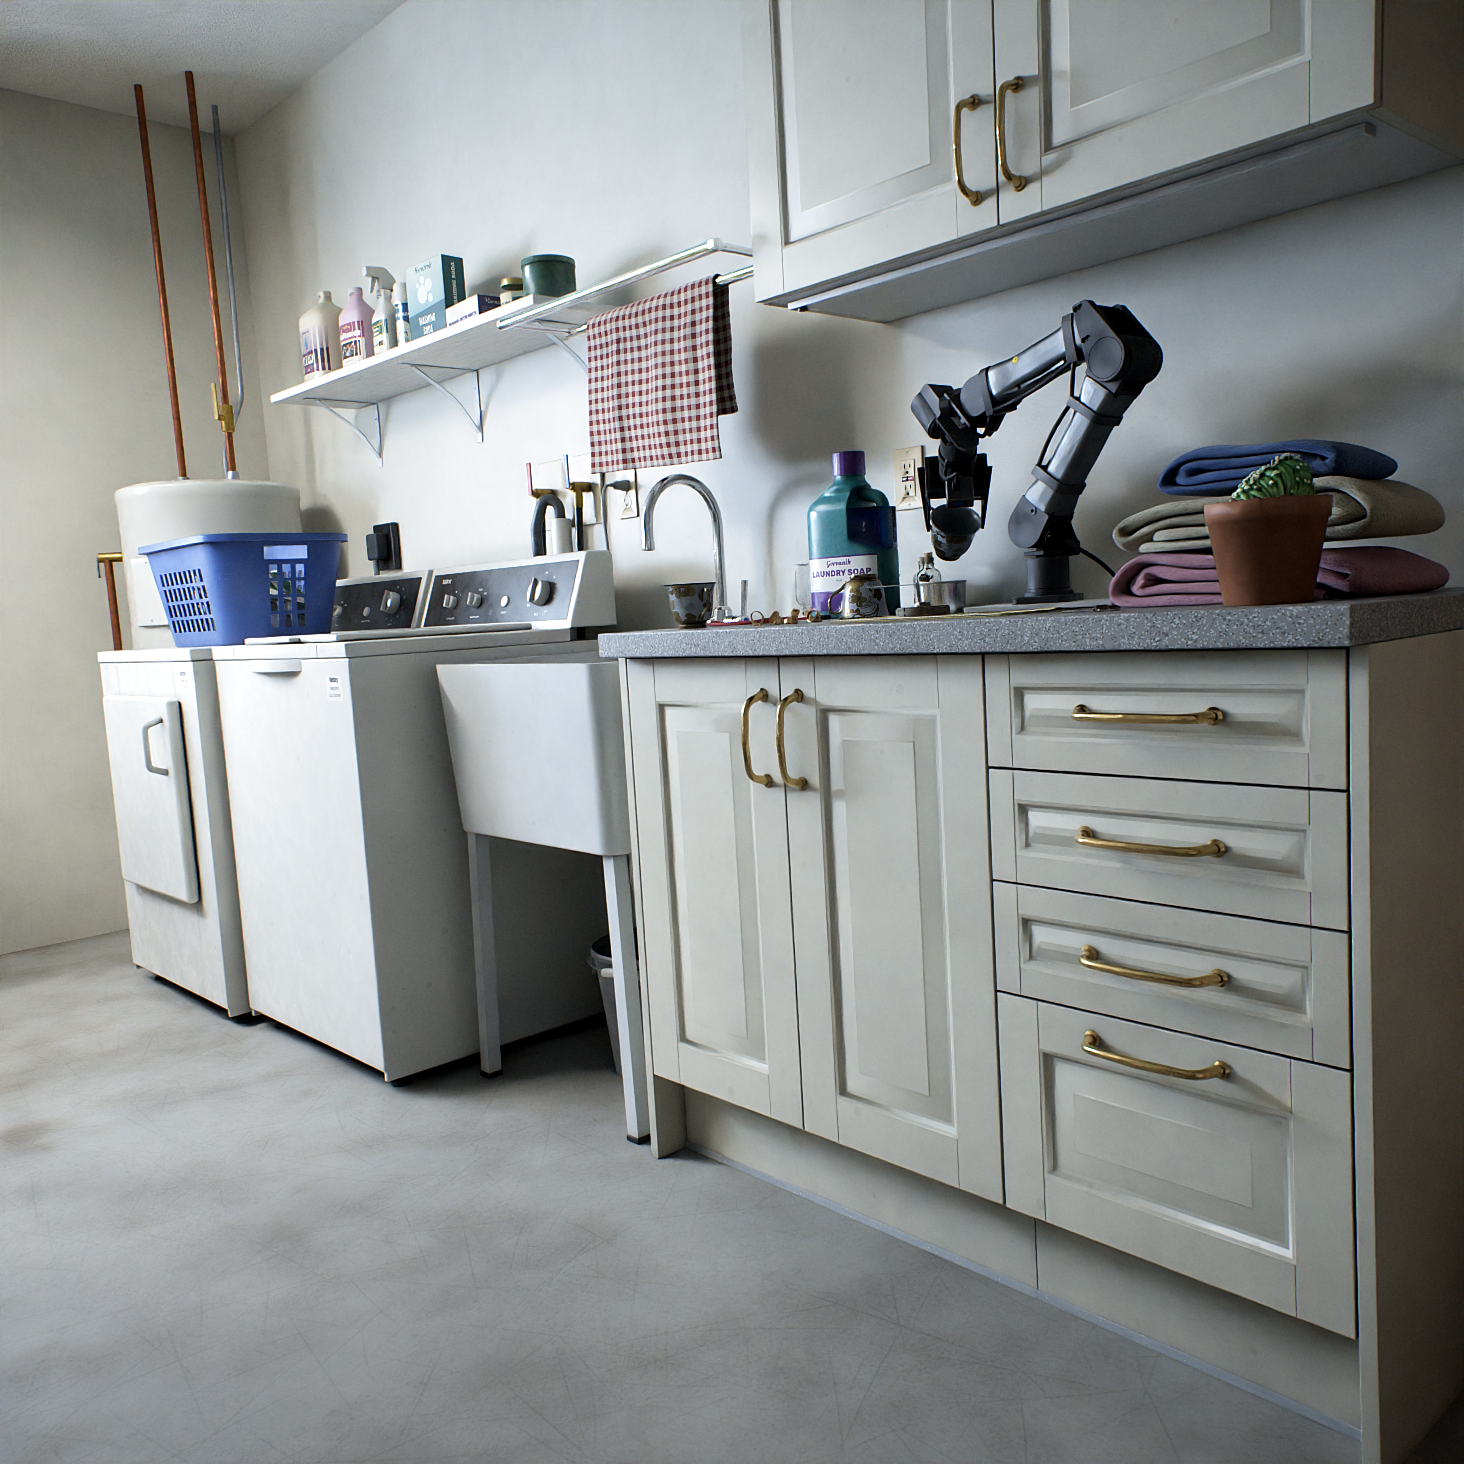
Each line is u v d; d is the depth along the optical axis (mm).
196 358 4276
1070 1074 1555
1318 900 1301
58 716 4036
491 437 3400
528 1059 2730
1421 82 1506
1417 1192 1372
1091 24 1660
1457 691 1398
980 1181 1672
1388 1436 1337
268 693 2765
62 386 4010
